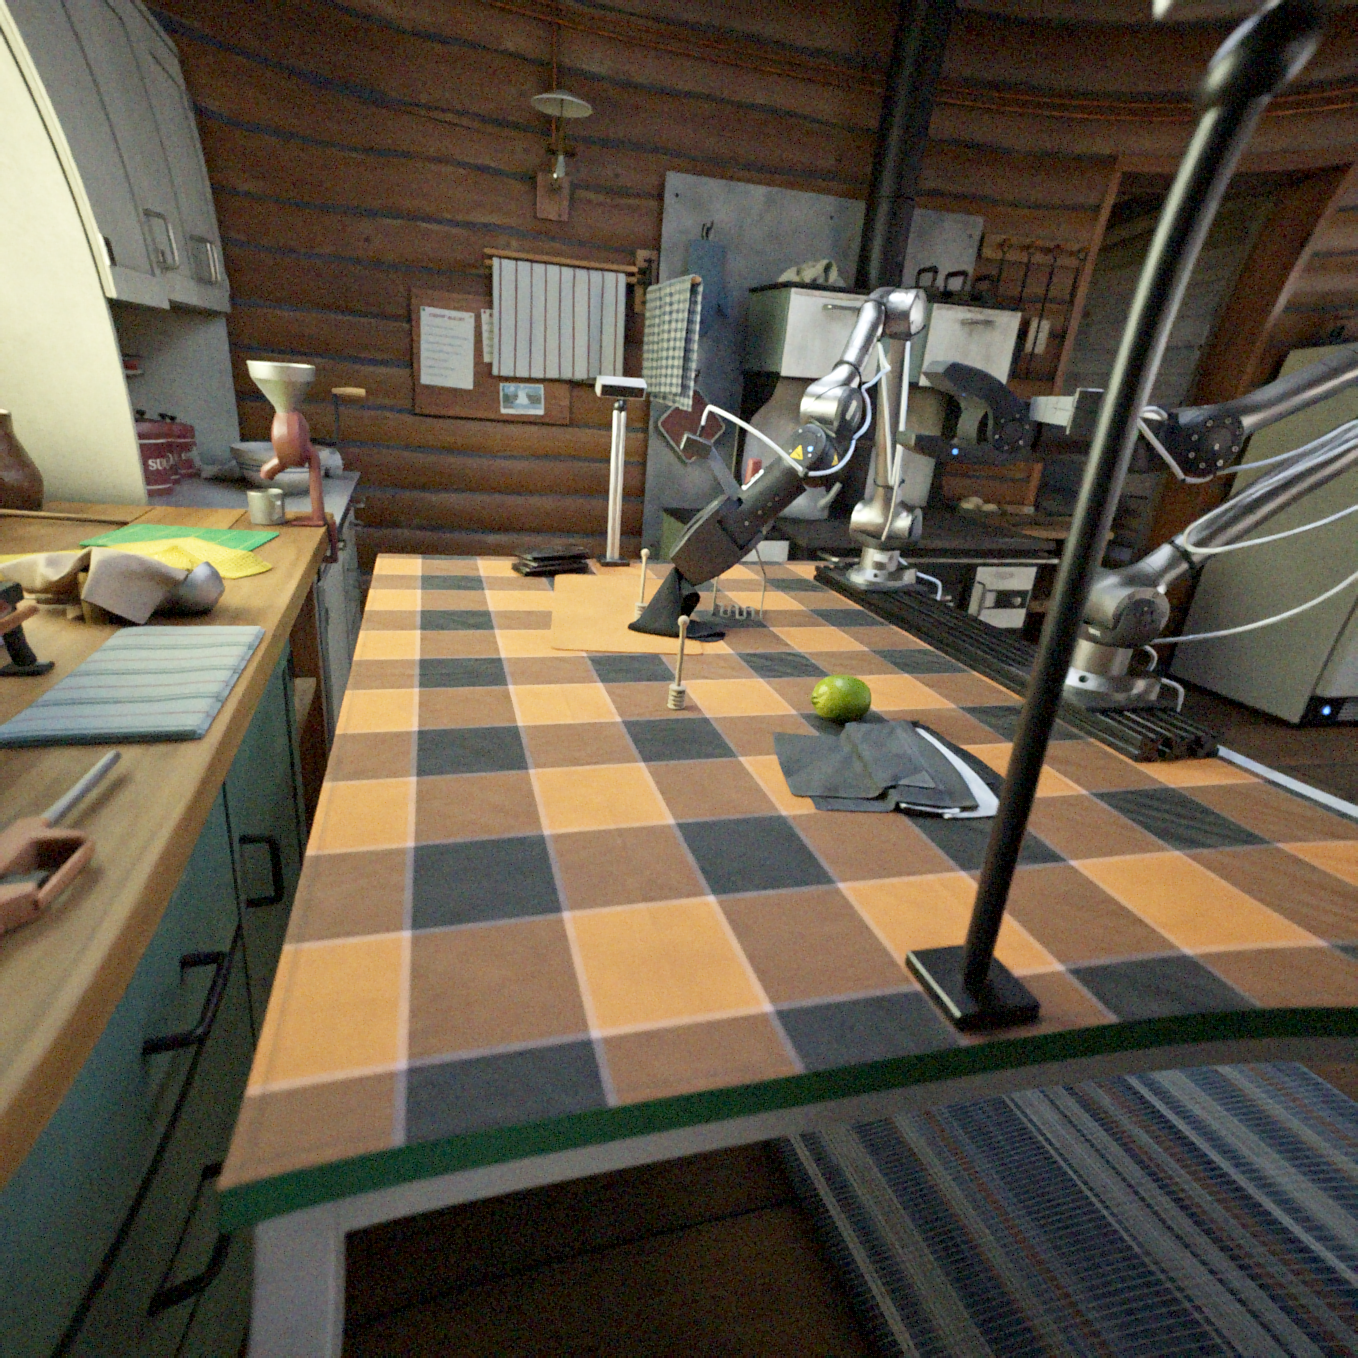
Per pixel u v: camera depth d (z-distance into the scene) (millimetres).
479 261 2503
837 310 2448
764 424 2819
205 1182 782
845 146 2683
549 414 2701
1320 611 3304
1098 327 5525
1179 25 2884
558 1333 1105
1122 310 5350
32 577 941
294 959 507
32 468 1419
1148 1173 1403
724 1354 1100
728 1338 1115
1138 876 673
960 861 672
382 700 887
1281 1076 1638
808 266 2510
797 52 2561
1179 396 4973
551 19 2336
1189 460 884
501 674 988
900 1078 479
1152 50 2876
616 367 2663
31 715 712
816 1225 1246
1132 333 386
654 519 2914
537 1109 419
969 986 514
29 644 876
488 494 2762
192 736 698
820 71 2590
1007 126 2814
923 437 867
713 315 2680
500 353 2555
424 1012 474
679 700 921
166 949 652
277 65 2240
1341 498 3249
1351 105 3128
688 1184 1299
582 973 513
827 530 2454
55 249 1454
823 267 2454
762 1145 1374
